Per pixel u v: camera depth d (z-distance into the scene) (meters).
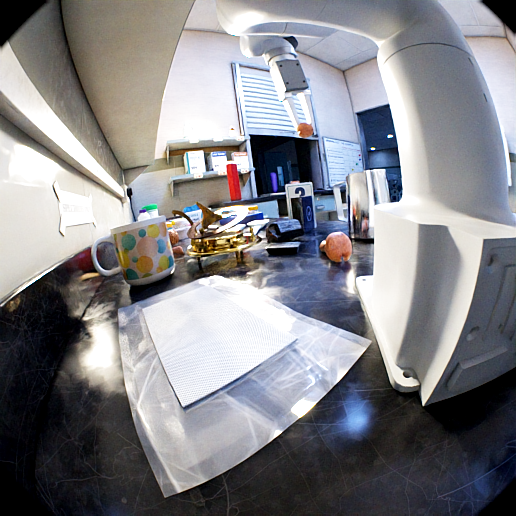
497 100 0.606
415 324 0.070
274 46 0.300
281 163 5.086
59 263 0.149
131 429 0.061
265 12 0.061
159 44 0.194
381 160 8.341
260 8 0.057
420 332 0.069
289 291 0.192
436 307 0.061
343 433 0.058
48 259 0.145
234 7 0.061
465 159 0.058
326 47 1.570
